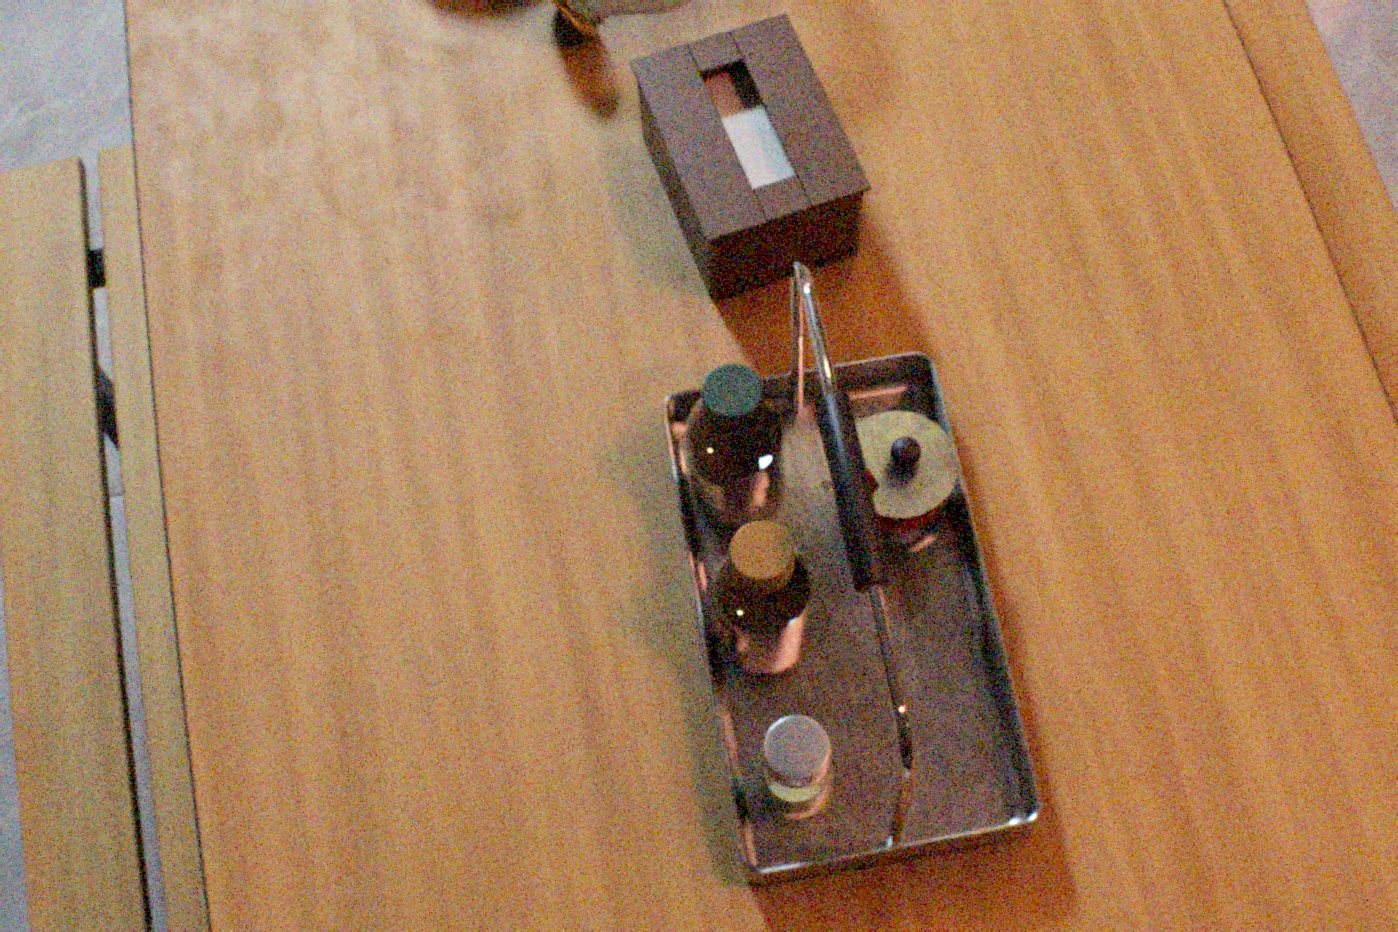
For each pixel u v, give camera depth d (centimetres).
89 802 136.8
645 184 121.0
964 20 125.6
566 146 122.4
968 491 111.2
